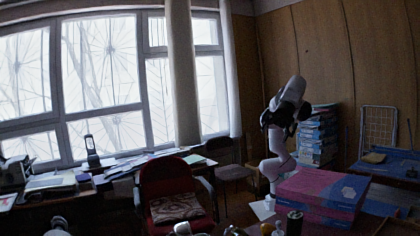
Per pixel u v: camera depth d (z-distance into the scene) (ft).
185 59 9.209
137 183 6.256
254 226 3.584
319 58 8.745
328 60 8.386
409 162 4.638
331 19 7.764
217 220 7.850
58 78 7.365
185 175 6.354
